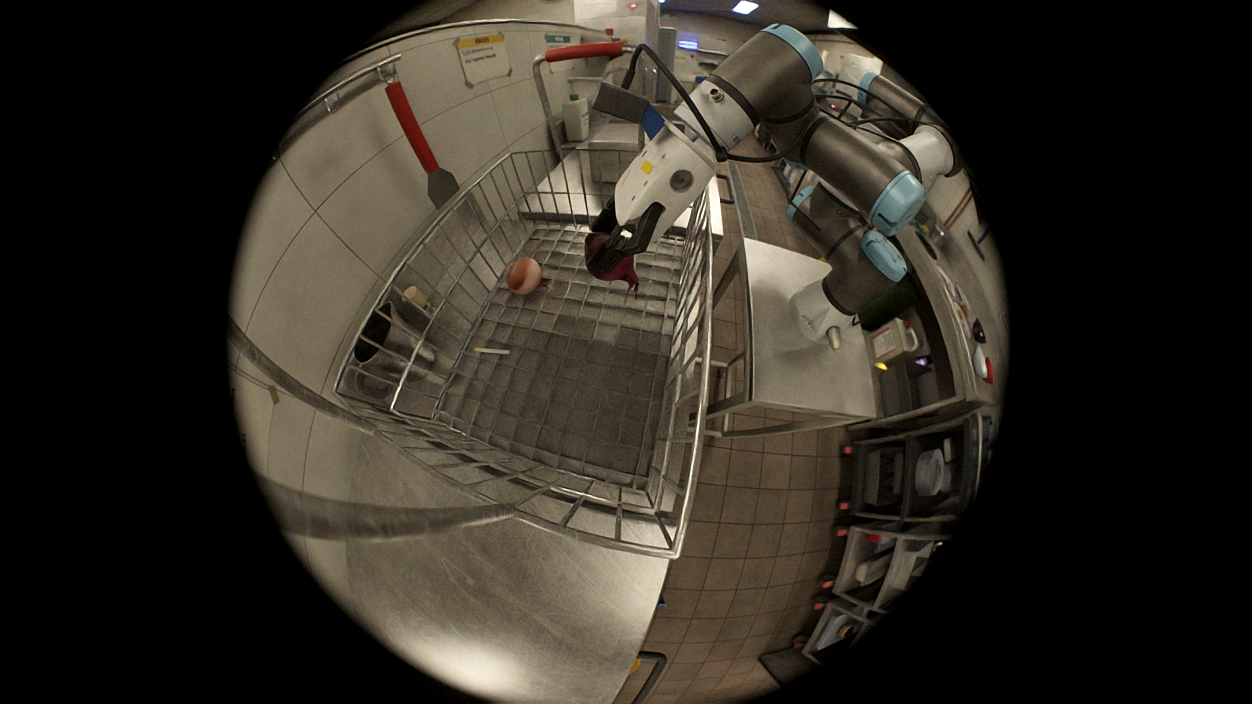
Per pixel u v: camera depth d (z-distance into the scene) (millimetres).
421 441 290
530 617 176
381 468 262
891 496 652
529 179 772
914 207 80
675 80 104
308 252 174
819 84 1563
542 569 216
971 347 330
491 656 120
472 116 409
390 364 290
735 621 606
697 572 789
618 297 438
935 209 629
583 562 223
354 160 195
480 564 211
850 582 461
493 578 203
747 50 82
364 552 174
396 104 181
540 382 367
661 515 284
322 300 224
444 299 326
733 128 134
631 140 486
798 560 735
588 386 353
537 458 313
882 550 465
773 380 331
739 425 1121
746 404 351
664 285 449
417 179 354
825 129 112
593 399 353
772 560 766
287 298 150
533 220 534
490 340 399
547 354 389
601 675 119
